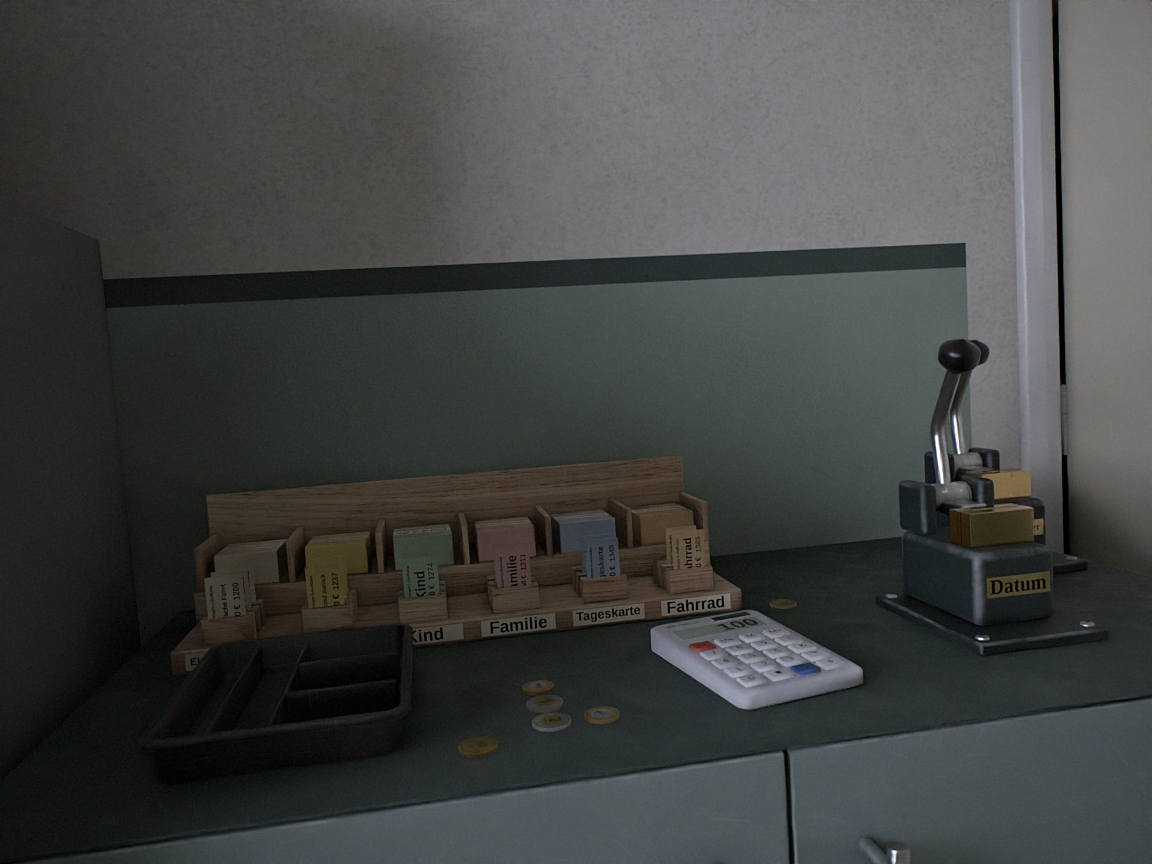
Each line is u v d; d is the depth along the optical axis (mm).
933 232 1045
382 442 947
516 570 761
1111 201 995
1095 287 1027
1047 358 1067
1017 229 1060
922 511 726
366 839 465
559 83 956
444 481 894
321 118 915
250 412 922
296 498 870
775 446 1027
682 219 990
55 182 875
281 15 902
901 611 732
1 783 524
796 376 1026
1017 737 531
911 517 742
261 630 752
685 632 673
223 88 897
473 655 709
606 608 764
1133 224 968
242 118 902
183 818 466
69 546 752
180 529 917
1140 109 948
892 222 1035
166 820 465
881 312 1039
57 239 777
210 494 920
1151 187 942
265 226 913
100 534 824
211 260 905
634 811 491
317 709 576
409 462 954
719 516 1020
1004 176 1056
